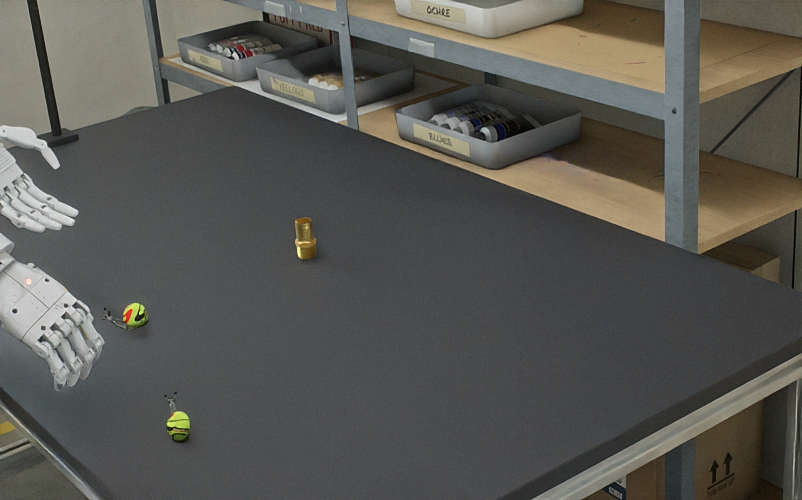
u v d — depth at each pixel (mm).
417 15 2430
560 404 1520
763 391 1617
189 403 1590
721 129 2375
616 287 1782
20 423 1680
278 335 1733
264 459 1464
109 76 3870
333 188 2201
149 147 2469
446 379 1593
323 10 2592
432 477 1406
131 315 1772
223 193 2221
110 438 1531
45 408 1606
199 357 1695
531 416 1501
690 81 1907
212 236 2055
